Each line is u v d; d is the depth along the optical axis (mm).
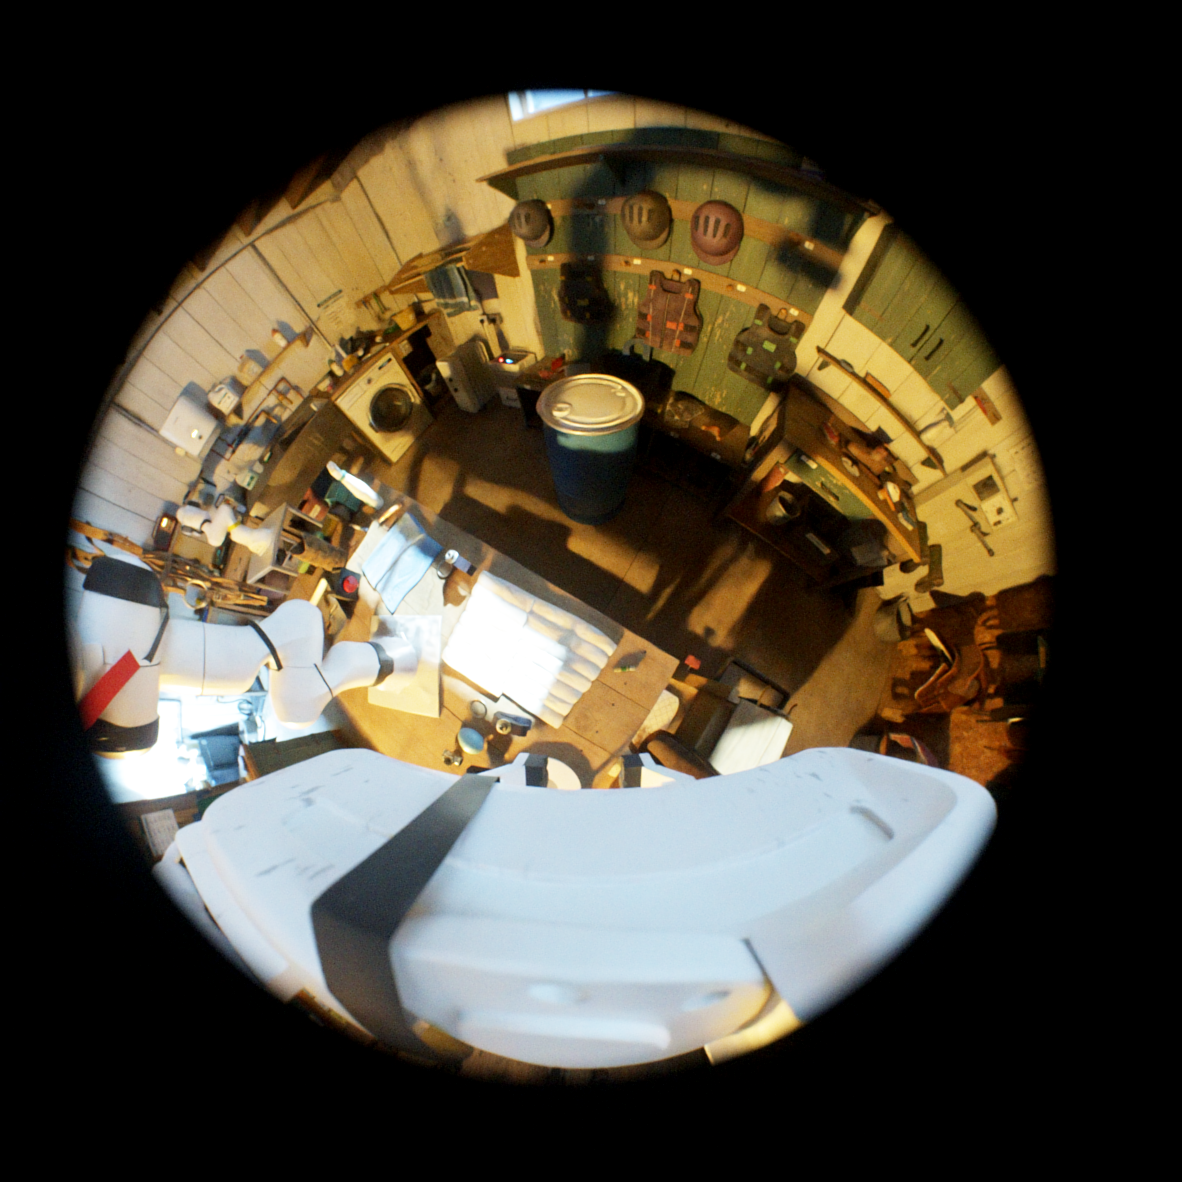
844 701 1039
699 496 1445
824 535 1156
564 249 587
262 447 1015
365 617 694
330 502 729
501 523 1617
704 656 1285
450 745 576
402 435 1807
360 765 59
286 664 270
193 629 114
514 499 1650
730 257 322
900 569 628
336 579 633
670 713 1056
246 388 618
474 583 673
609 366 1190
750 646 1258
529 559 1534
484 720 585
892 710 682
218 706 1087
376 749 1345
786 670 1184
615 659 588
